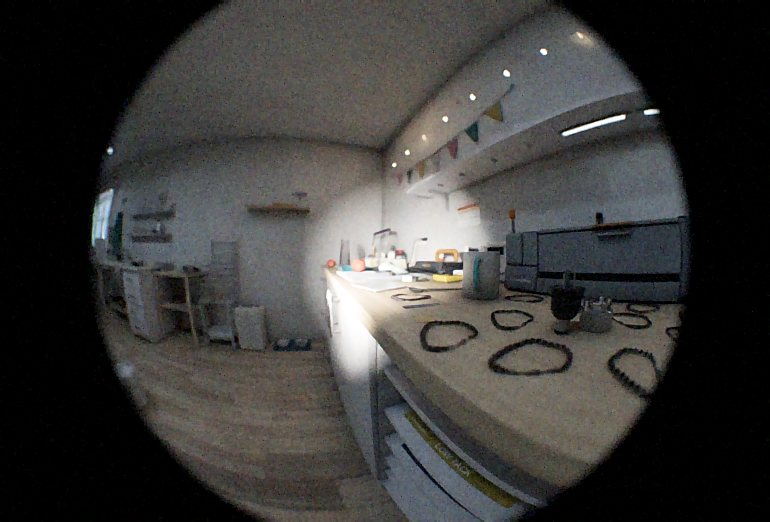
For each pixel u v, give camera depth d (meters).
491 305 0.283
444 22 0.479
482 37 0.528
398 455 0.251
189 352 0.828
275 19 0.297
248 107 1.097
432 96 1.241
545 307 0.227
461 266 0.834
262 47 0.502
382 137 2.005
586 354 0.077
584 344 0.091
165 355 0.555
